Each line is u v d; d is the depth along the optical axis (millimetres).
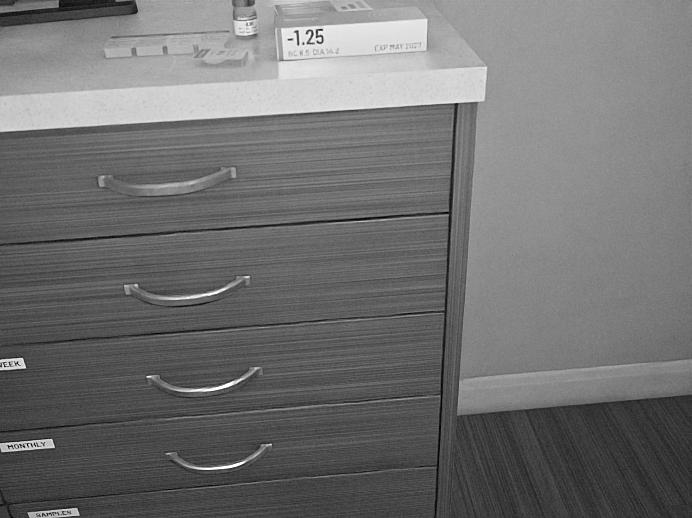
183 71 616
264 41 690
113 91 582
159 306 722
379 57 631
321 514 915
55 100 582
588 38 1101
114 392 778
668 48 1121
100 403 784
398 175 667
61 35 738
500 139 1180
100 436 810
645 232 1304
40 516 872
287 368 780
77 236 672
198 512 893
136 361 757
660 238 1314
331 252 706
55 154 627
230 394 793
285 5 735
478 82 604
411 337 772
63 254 681
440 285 738
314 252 704
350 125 636
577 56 1115
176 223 674
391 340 772
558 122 1172
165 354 756
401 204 683
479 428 1461
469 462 1386
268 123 629
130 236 679
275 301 731
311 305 738
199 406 799
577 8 1075
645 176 1241
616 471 1355
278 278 717
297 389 798
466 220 699
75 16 794
